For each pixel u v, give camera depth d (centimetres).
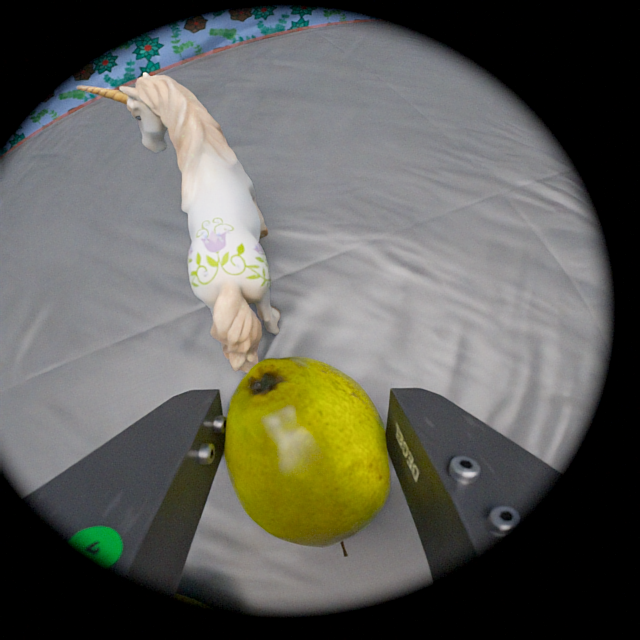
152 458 6.6
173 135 10.5
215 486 13.8
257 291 10.2
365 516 7.6
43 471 14.8
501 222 16.9
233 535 12.9
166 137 22.7
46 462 14.9
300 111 22.0
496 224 16.9
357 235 17.6
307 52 25.3
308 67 24.2
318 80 23.3
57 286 18.9
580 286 14.9
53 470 14.7
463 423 7.3
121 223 20.0
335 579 11.7
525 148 18.7
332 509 7.2
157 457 6.6
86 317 17.8
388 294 16.1
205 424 8.2
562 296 14.9
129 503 5.2
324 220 18.2
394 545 12.0
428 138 19.7
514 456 5.9
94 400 15.9
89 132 24.7
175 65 26.9
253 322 9.9
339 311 16.1
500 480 5.3
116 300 17.9
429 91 21.6
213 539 12.9
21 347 17.7
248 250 9.8
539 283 15.3
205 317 16.9
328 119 21.3
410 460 7.4
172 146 22.2
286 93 23.0
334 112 21.6
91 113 26.0
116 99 10.8
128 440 7.2
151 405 15.5
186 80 25.6
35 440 15.4
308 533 7.3
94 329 17.4
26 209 22.2
